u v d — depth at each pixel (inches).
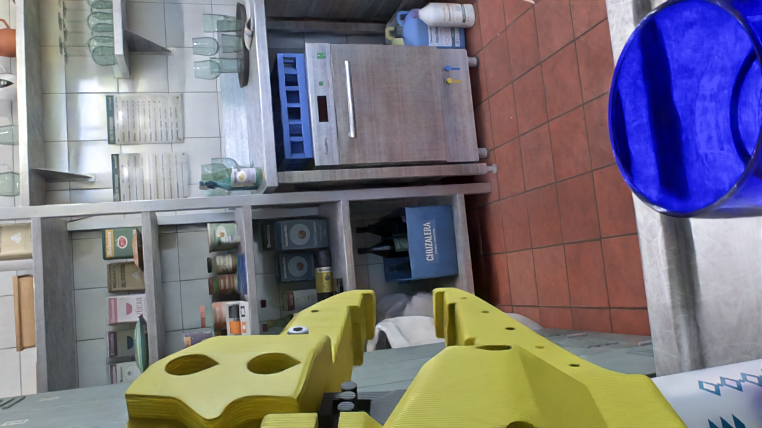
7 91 94.50
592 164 75.83
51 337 83.92
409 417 2.54
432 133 96.57
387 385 48.93
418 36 104.88
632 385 3.29
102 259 102.20
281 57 93.14
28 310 82.86
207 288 106.31
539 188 87.78
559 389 3.01
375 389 47.65
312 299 106.25
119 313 95.03
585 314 78.98
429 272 99.34
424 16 101.51
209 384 2.83
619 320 72.65
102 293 101.55
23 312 82.64
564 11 79.38
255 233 109.78
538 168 87.62
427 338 80.08
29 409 53.15
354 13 115.96
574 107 78.73
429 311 101.71
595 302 76.83
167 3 110.51
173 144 107.75
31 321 82.89
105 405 51.76
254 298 88.91
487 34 99.74
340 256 96.70
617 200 71.76
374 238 115.83
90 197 102.88
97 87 105.37
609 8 16.17
